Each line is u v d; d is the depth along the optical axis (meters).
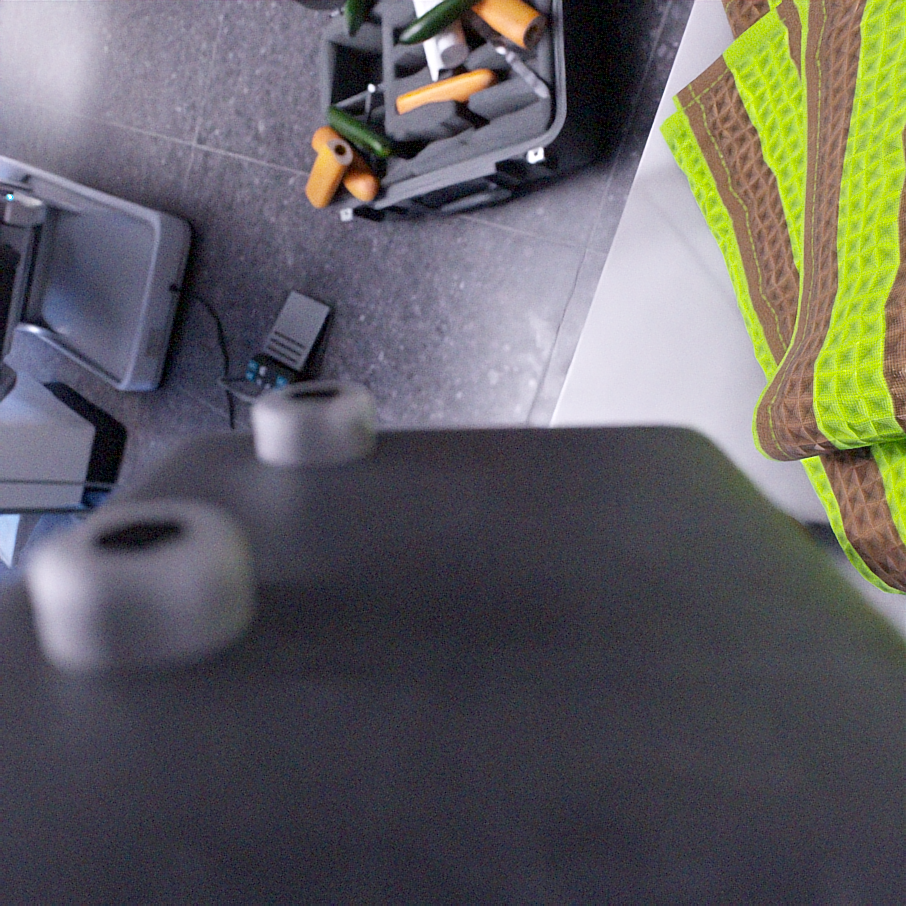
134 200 2.221
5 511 1.906
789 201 0.214
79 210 2.242
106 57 2.317
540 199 1.398
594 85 1.294
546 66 1.199
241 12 1.920
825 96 0.195
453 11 1.219
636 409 0.264
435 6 1.222
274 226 1.845
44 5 2.565
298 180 1.792
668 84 0.256
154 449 2.162
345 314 1.701
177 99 2.089
